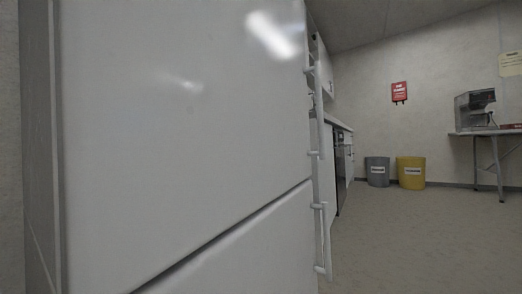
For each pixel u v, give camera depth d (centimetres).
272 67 39.4
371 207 175.0
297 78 53.7
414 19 227.6
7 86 47.1
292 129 47.9
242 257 27.1
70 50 12.5
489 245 106.7
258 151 32.6
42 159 19.7
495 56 206.6
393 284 81.8
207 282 21.2
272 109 38.3
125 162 14.7
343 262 98.2
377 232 127.8
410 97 250.4
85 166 12.7
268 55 38.0
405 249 106.9
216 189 23.2
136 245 15.1
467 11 217.6
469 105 191.1
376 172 245.4
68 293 12.3
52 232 16.1
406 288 79.3
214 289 22.1
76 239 12.3
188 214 19.5
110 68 14.2
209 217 22.0
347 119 296.8
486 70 210.6
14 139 47.6
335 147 129.9
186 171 19.6
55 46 13.8
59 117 13.2
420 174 220.9
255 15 34.1
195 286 19.8
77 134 12.5
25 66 32.9
